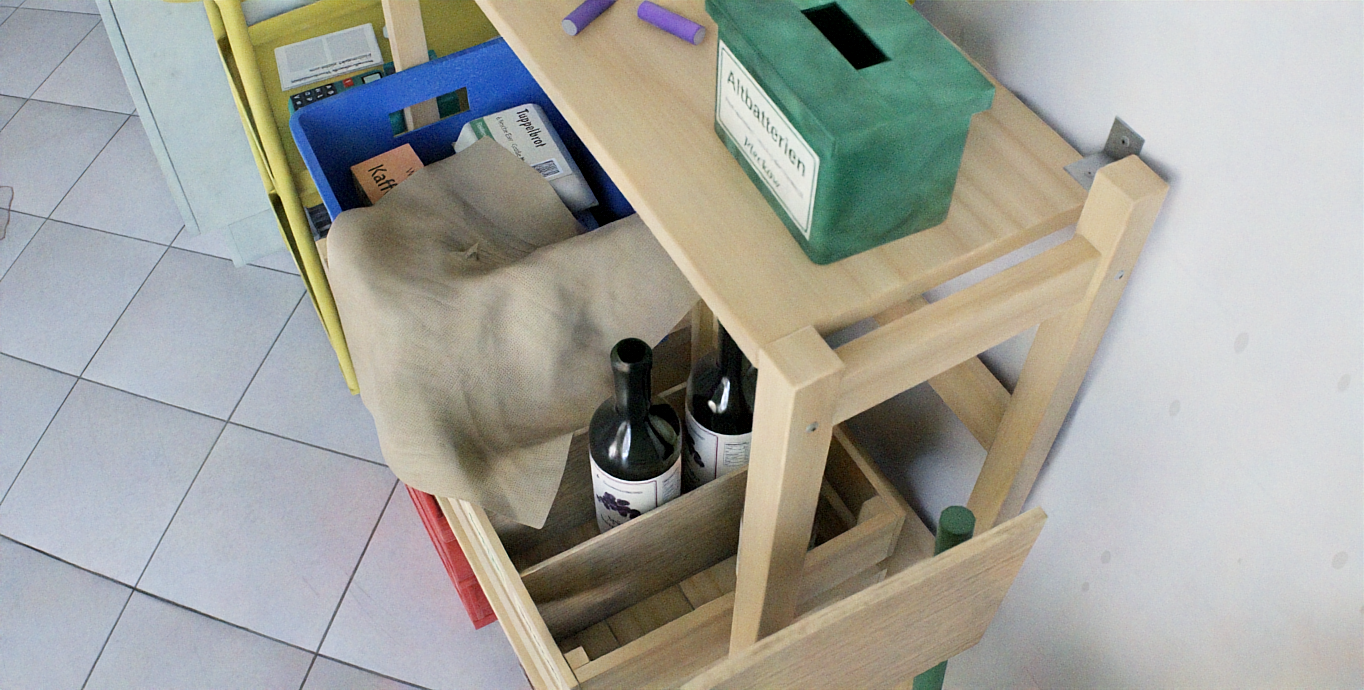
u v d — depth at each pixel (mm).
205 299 1802
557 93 713
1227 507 707
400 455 946
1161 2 592
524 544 1047
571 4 771
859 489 946
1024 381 787
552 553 1056
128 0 1397
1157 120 634
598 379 1037
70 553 1502
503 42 1180
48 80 2183
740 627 833
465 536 1074
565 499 1026
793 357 577
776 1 603
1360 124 504
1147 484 778
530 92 1247
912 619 650
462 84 1191
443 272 982
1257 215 592
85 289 1815
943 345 631
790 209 619
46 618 1436
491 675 1419
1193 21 577
